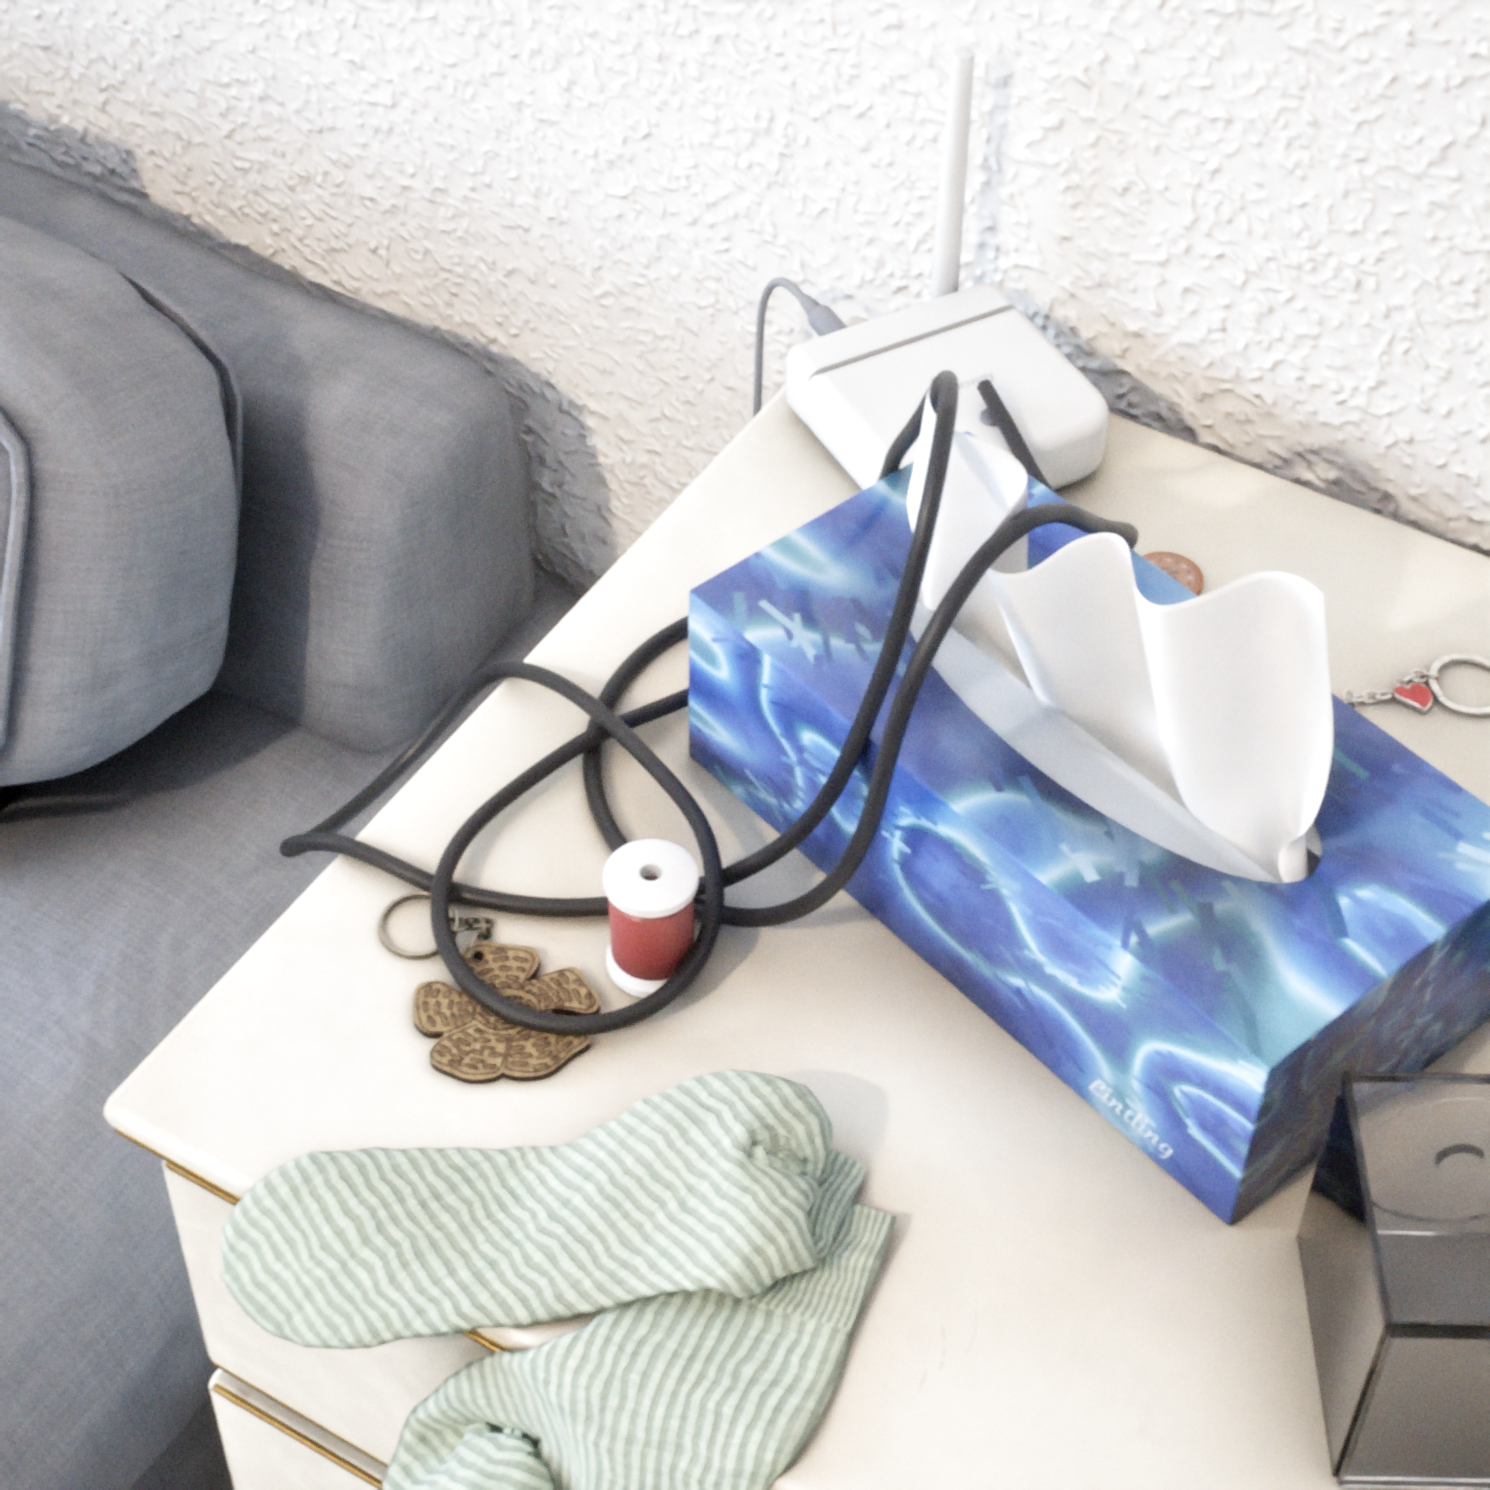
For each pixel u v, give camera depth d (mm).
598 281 1171
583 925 852
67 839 1148
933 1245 774
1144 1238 776
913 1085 812
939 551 819
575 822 881
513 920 853
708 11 1044
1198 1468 727
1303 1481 725
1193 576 962
